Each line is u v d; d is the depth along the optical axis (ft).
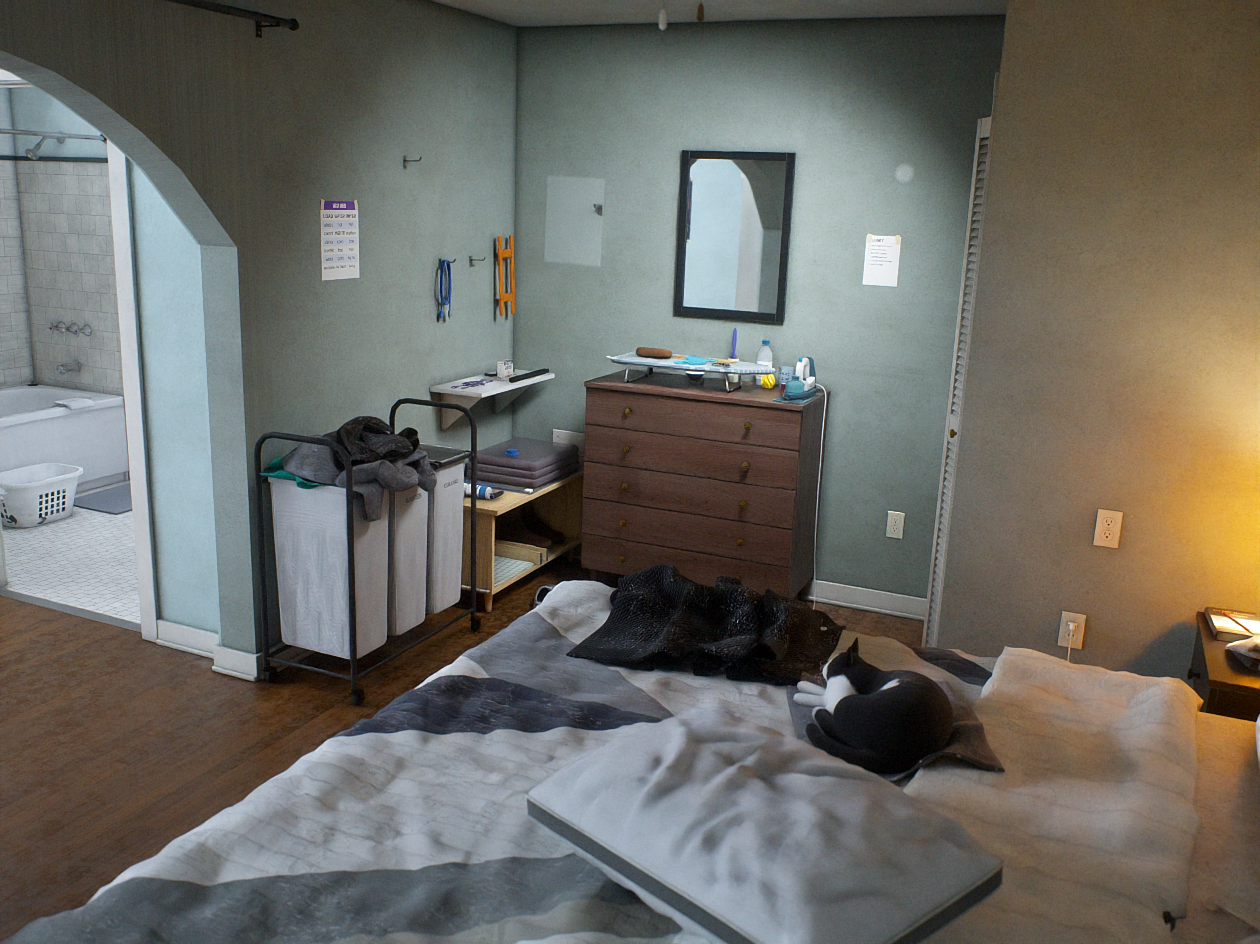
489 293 16.493
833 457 15.604
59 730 11.452
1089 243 10.427
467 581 15.117
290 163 12.241
